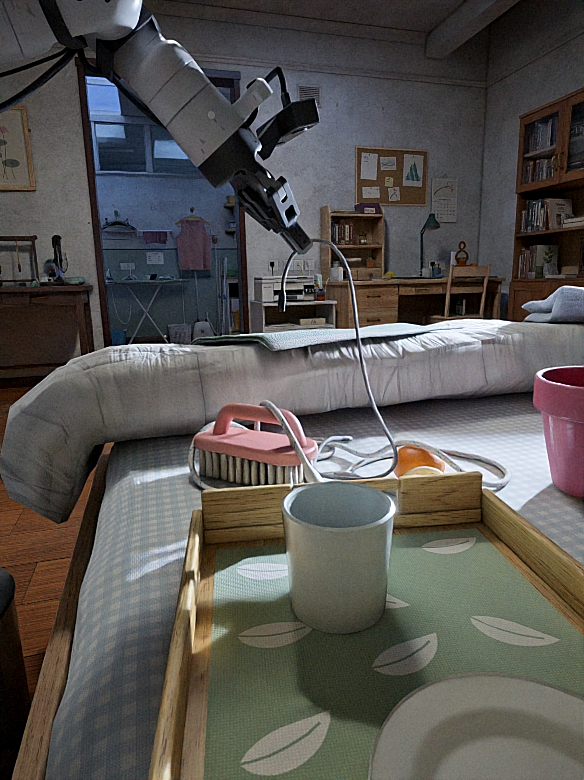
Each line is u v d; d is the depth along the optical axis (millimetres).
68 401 688
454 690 268
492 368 926
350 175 4310
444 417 884
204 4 3699
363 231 4420
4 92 3520
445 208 4596
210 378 750
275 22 3906
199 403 738
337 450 725
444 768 238
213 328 6873
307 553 325
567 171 3532
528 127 3689
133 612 384
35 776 418
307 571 329
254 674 303
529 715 256
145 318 6603
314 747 255
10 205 3659
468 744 250
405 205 4490
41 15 472
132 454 744
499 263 4516
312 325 4024
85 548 777
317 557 322
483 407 945
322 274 4361
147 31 550
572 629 335
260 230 4188
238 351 779
